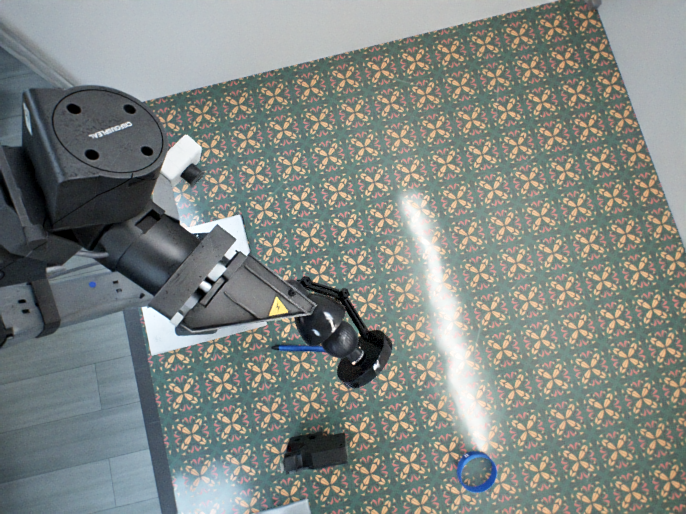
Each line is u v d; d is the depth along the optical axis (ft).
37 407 4.879
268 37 2.251
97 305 1.592
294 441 2.194
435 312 2.372
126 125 0.732
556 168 2.484
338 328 1.140
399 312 2.372
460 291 2.388
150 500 4.751
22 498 4.749
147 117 0.764
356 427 2.290
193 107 2.527
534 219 2.444
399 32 2.517
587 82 2.555
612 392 2.318
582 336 2.357
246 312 1.013
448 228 2.435
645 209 2.453
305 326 1.094
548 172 2.481
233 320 0.999
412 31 2.542
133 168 0.710
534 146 2.501
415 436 2.285
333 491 2.247
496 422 2.295
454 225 2.438
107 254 0.886
